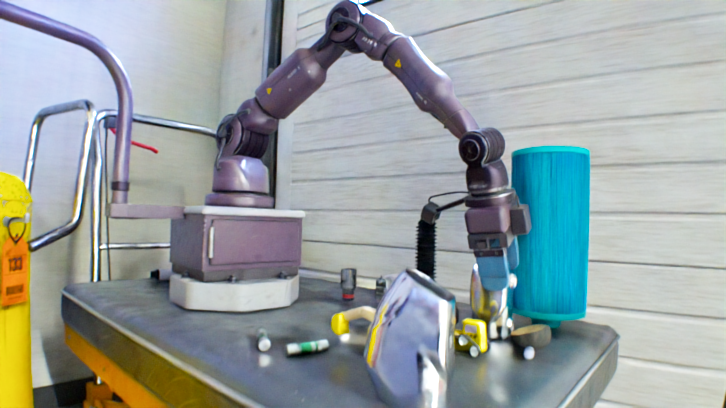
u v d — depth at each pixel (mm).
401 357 349
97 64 1429
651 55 808
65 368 1349
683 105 771
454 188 1075
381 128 1226
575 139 900
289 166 1463
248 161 793
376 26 627
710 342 725
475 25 1055
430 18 1138
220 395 431
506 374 445
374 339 362
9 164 1219
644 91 816
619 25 846
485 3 1039
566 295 617
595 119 876
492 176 549
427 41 1141
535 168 641
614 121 855
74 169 1381
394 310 354
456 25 1093
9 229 583
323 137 1369
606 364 587
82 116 1397
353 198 1280
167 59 1644
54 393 1310
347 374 430
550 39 939
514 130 989
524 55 975
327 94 1366
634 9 827
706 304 734
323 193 1359
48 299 1314
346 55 1326
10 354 605
